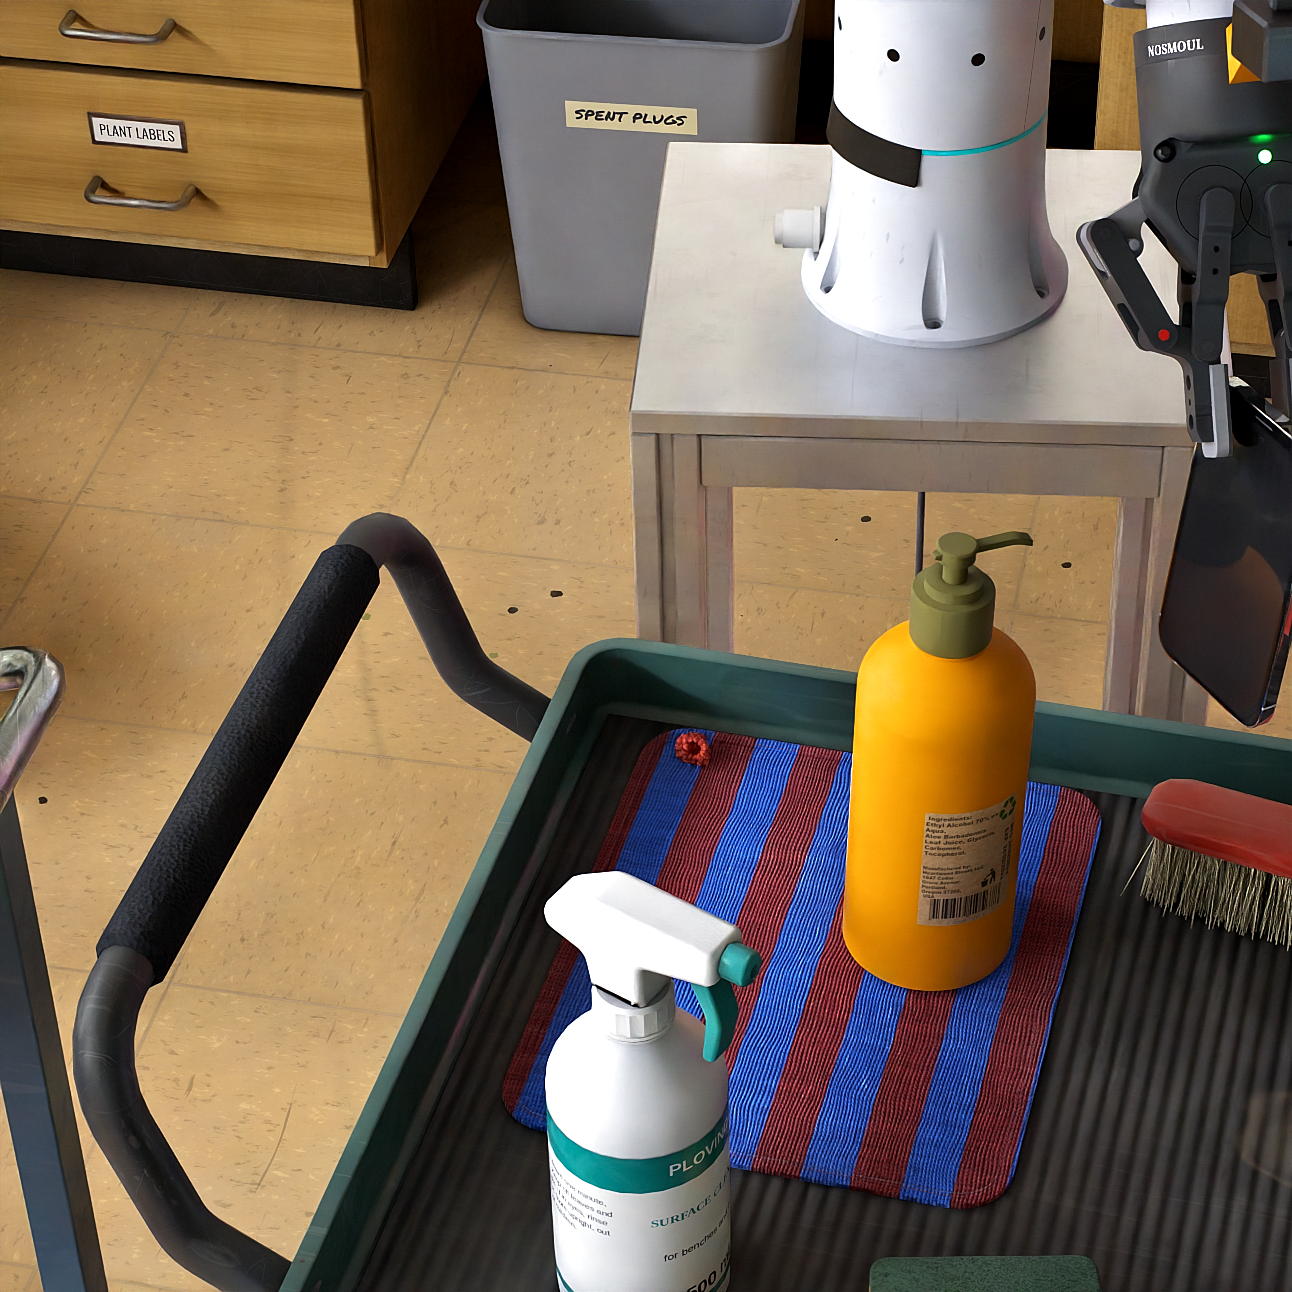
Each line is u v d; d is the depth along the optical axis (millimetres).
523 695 1672
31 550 3180
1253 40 1248
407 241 3435
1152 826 1561
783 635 3053
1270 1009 1543
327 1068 2641
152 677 3027
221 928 2768
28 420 3349
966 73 1854
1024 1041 1527
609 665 1707
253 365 3416
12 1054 1937
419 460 3280
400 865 2823
